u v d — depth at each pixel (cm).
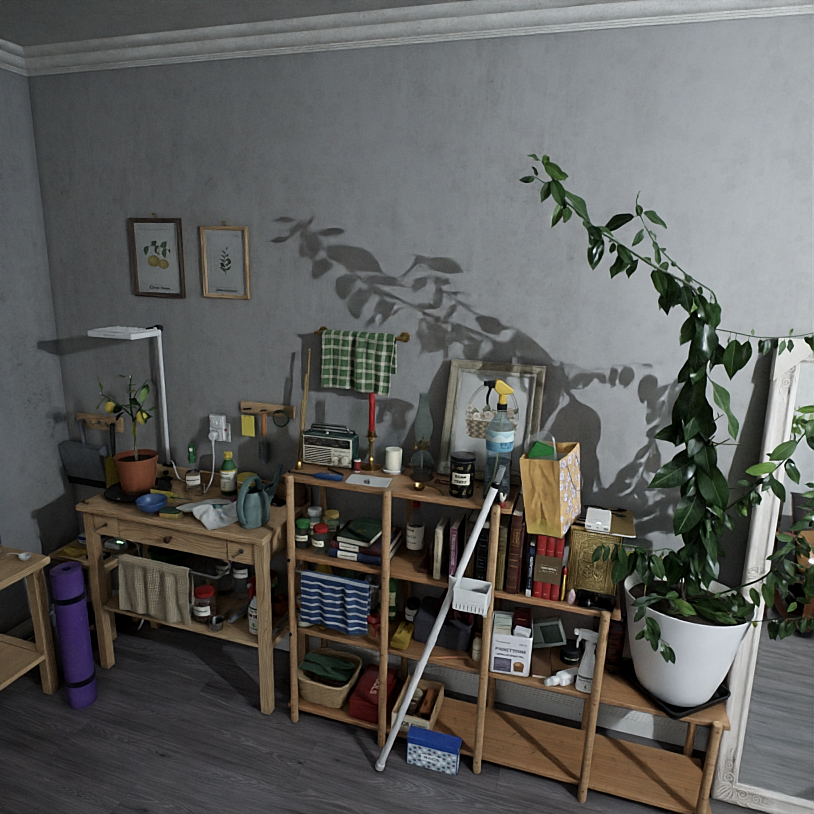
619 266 148.3
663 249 152.1
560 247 204.1
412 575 209.0
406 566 215.0
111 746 222.6
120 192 252.4
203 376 261.0
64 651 233.6
